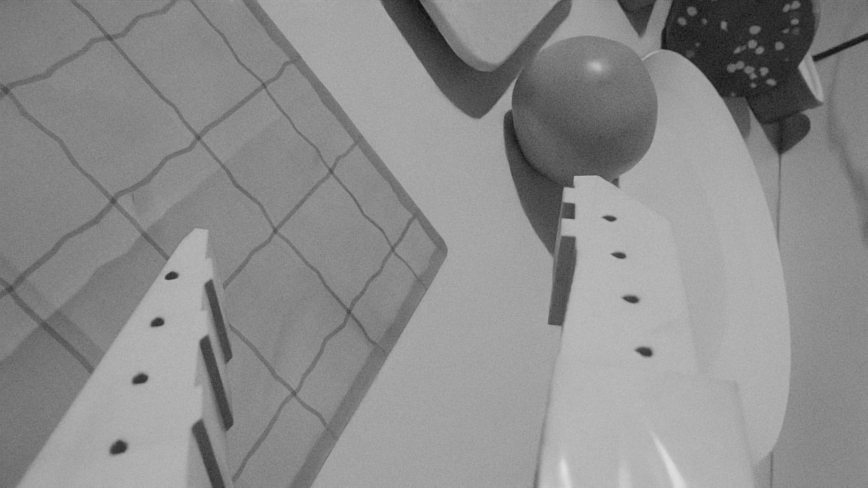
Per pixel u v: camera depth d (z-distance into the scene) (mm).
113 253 153
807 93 585
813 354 430
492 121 288
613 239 102
